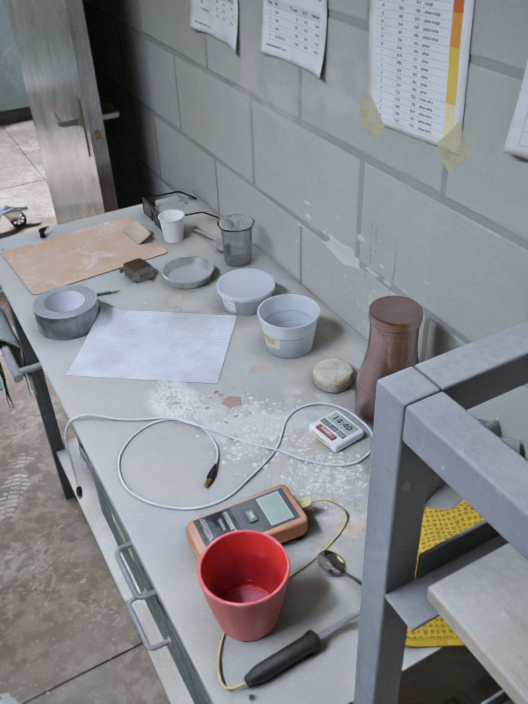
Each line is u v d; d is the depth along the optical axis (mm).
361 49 1118
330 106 1240
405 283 1210
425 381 382
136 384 1280
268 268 1594
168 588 940
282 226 1545
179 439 1164
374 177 1193
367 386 1135
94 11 2199
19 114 4980
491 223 989
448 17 937
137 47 1976
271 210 1567
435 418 359
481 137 953
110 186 1993
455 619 434
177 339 1385
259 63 1410
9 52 4711
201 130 1767
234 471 1103
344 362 1267
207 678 842
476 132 958
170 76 1834
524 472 328
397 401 373
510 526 321
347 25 1130
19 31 2355
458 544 475
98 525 1872
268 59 1375
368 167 1199
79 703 1706
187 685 1122
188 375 1295
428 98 1017
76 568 2009
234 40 1453
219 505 1050
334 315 1437
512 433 1090
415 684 1033
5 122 4963
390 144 1128
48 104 2291
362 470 1096
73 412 1225
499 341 409
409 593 463
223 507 1046
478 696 1442
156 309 1475
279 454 1129
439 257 1109
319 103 1268
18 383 2678
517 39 856
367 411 1155
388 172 1157
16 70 4785
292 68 1310
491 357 397
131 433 1179
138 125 2178
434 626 879
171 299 1503
